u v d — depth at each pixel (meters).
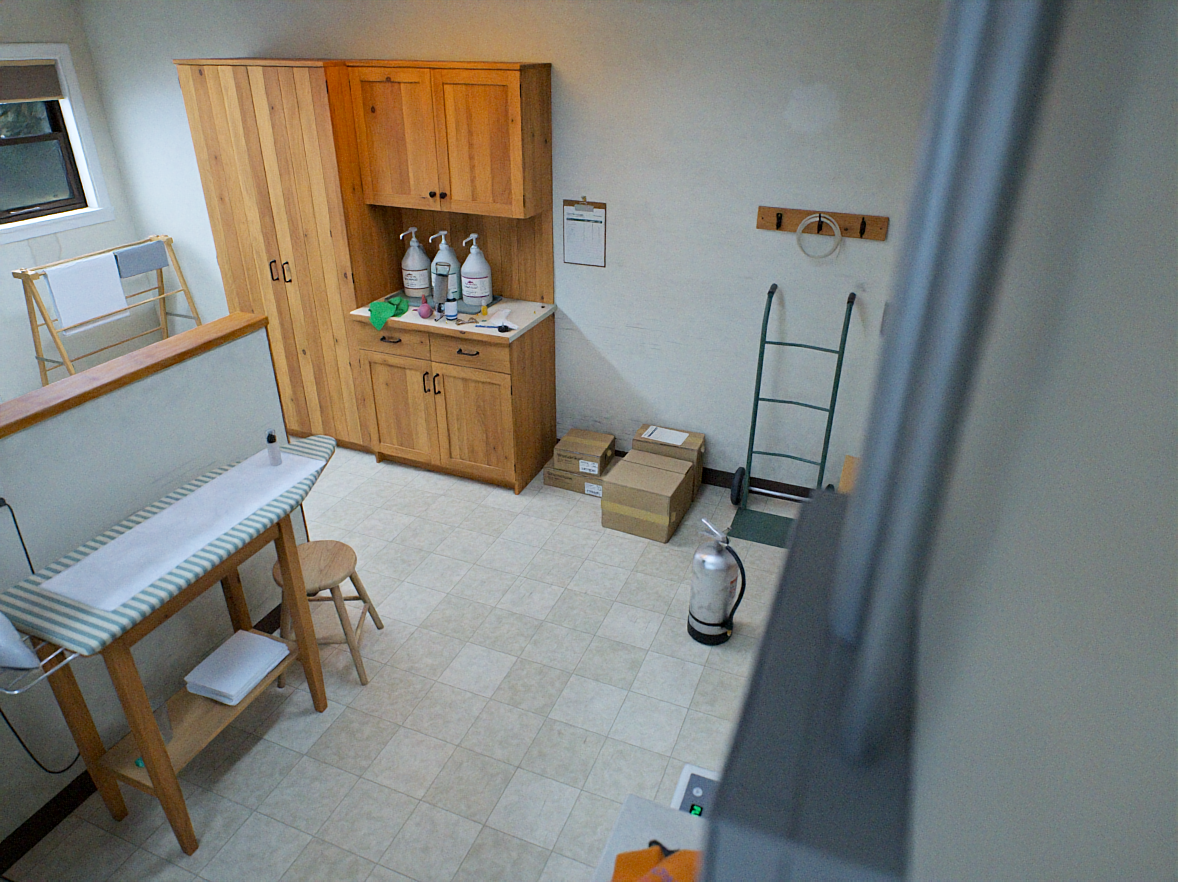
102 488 2.267
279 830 2.315
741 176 3.417
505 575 3.439
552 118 3.620
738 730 0.471
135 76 4.418
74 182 4.624
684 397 3.995
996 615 0.294
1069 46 0.367
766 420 3.879
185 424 2.508
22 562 2.079
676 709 2.760
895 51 2.998
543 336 3.982
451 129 3.498
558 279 3.972
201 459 2.596
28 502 2.066
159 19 4.191
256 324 2.702
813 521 0.656
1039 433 0.280
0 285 4.244
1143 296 0.193
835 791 0.419
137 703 1.956
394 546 3.624
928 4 2.893
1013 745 0.234
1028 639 0.241
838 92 3.133
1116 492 0.186
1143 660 0.152
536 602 3.277
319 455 2.596
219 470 2.499
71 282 4.209
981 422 0.426
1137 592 0.161
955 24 0.357
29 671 1.721
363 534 3.708
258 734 2.635
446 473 4.233
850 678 0.494
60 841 2.268
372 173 3.751
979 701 0.294
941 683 0.391
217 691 2.392
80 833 2.292
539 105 3.481
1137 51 0.241
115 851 2.244
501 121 3.394
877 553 0.485
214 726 2.320
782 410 3.824
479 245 4.042
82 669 2.309
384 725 2.679
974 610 0.340
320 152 3.612
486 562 3.523
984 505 0.366
